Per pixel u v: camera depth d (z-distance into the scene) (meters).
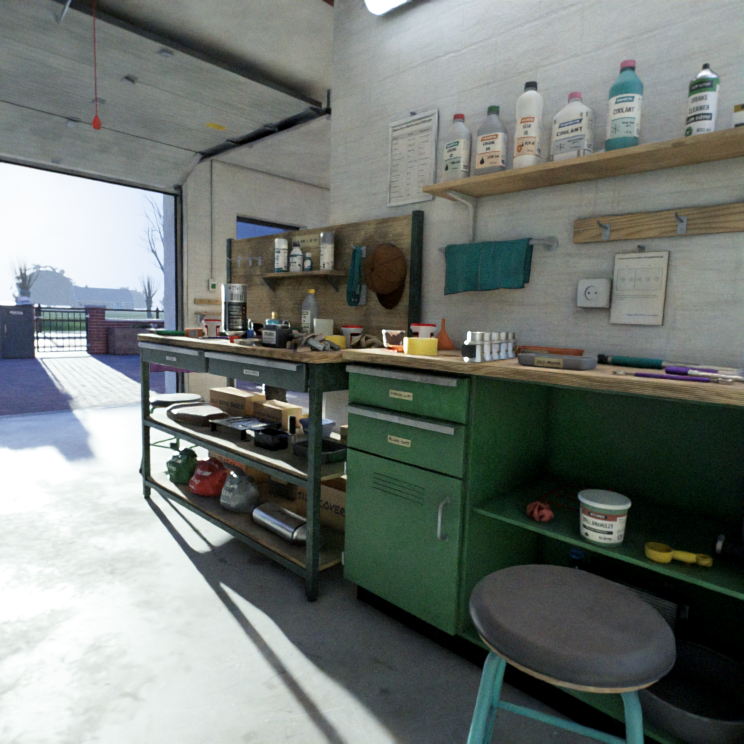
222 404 2.825
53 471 3.149
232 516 2.237
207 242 5.459
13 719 1.258
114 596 1.807
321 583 1.939
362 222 2.227
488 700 0.832
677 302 1.450
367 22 2.186
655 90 1.457
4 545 2.163
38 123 3.934
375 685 1.413
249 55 3.203
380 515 1.642
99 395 5.910
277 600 1.815
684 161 1.382
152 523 2.432
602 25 1.544
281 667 1.472
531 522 1.348
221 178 5.500
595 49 1.561
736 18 1.321
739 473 1.366
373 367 1.625
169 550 2.165
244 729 1.250
